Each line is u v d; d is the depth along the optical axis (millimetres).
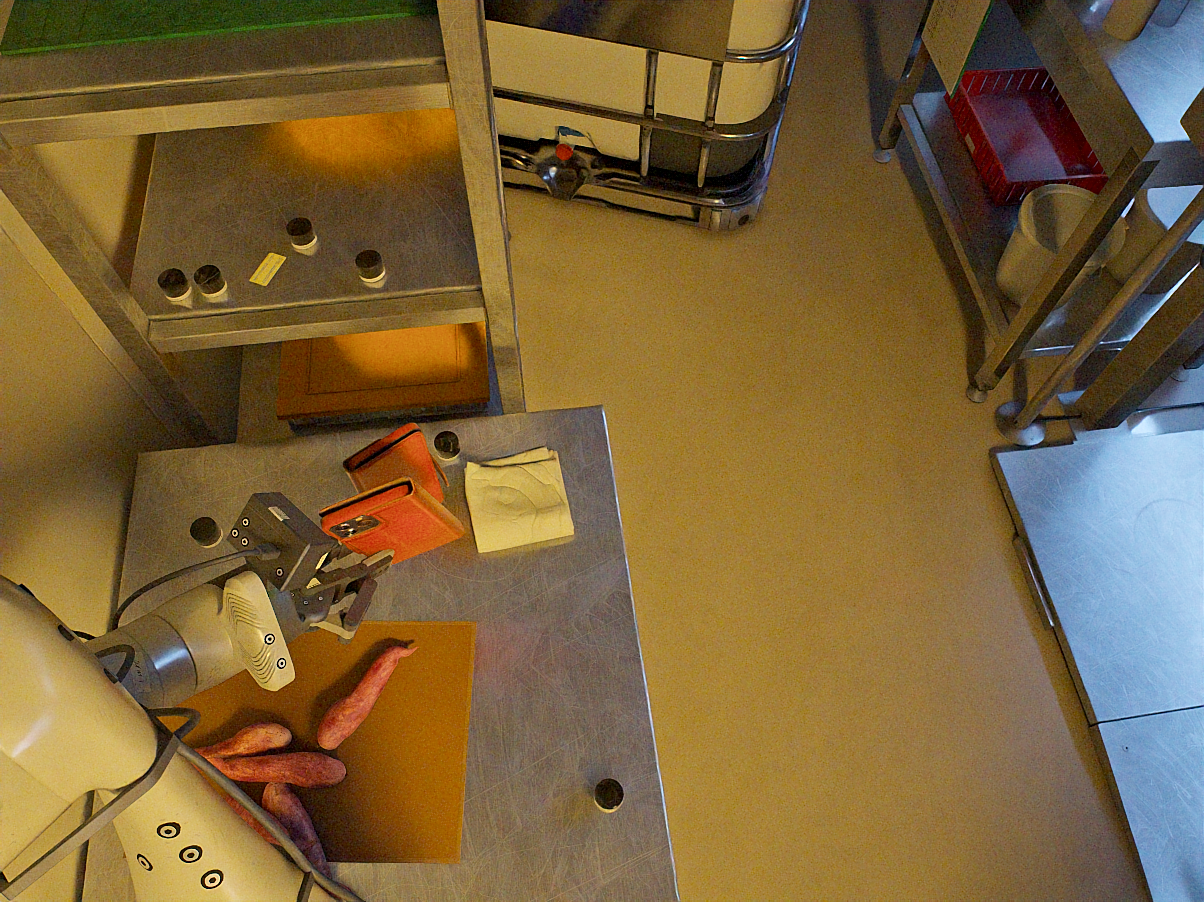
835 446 2004
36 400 895
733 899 1553
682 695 1726
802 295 2213
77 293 1004
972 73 2219
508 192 2363
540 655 950
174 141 1105
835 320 2178
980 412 2057
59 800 290
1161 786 1629
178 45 741
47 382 919
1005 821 1623
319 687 925
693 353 2121
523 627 964
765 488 1949
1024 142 2205
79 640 311
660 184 2233
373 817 864
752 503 1931
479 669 941
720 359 2114
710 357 2116
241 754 863
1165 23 1509
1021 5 1744
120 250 1127
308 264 1011
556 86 2051
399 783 880
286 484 1042
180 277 970
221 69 726
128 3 762
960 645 1785
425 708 917
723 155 2110
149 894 340
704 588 1834
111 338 1079
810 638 1787
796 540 1891
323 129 1119
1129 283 1589
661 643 1776
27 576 845
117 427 1069
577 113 2104
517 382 1127
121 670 422
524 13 1862
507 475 1041
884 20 2758
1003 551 1887
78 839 293
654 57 1897
